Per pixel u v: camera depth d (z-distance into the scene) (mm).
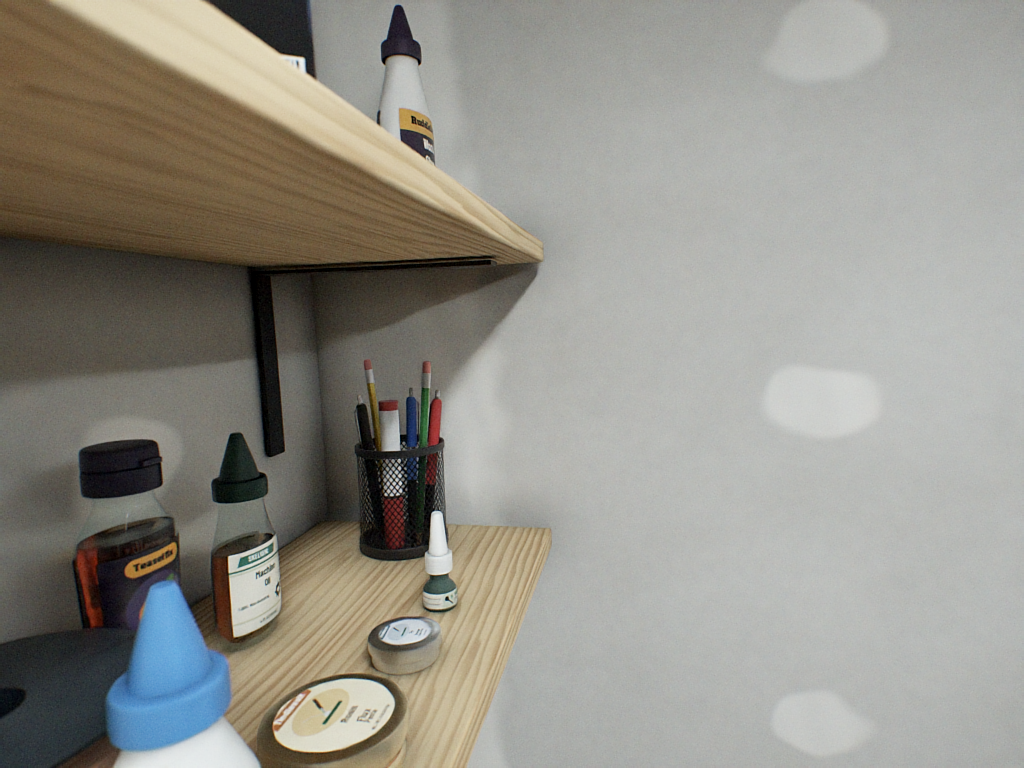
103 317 417
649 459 614
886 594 583
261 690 371
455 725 332
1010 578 561
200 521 502
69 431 392
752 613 610
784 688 612
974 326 543
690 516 612
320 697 320
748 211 570
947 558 569
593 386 617
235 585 408
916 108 534
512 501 649
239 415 550
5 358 355
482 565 538
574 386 621
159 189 238
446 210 303
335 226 337
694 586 619
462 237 395
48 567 379
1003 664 570
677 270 588
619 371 610
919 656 583
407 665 380
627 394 611
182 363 485
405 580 514
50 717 230
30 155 191
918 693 587
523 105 601
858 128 544
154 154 191
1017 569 559
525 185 609
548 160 602
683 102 571
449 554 459
